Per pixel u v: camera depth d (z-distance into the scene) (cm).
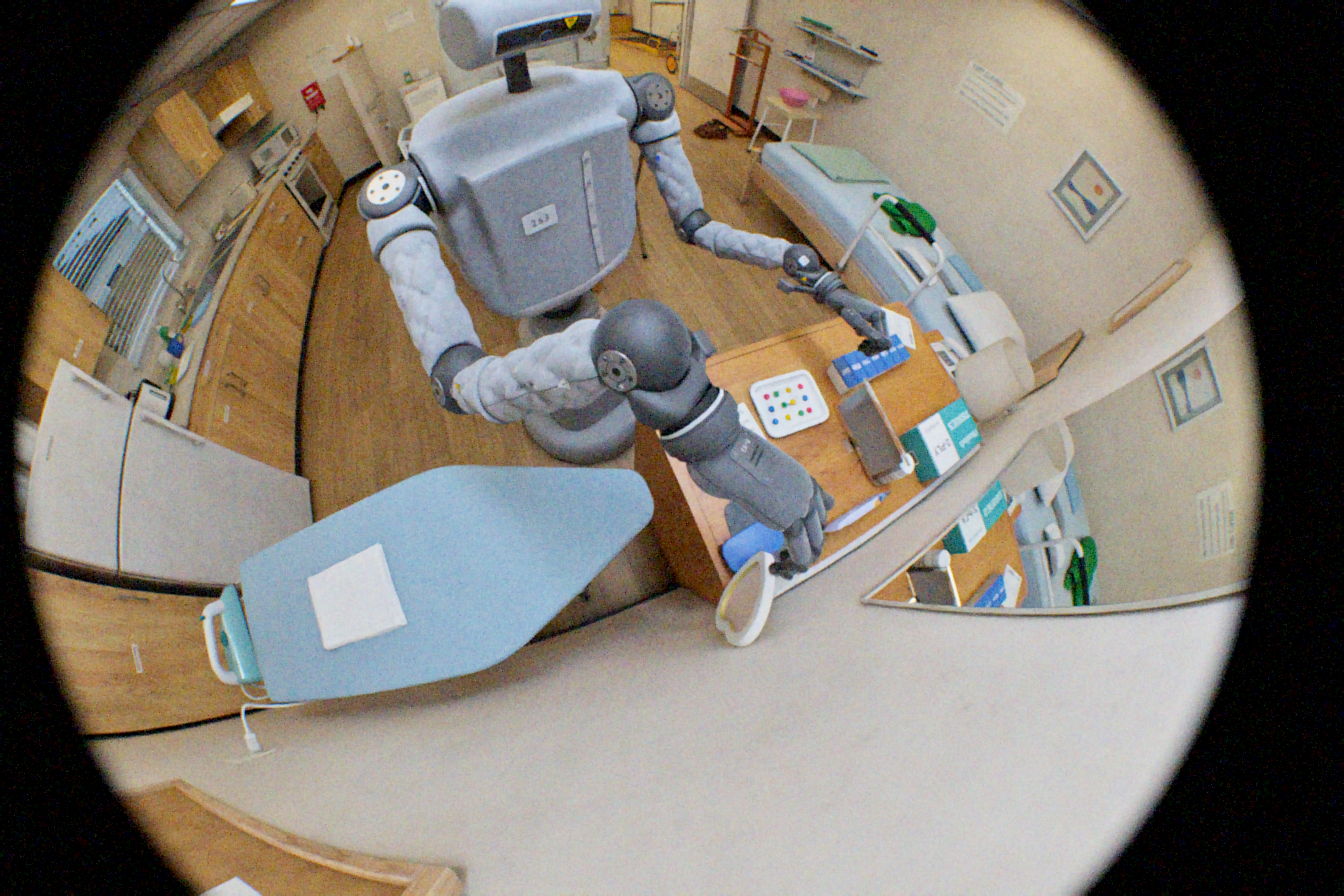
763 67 171.9
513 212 48.2
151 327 53.9
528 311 69.9
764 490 25.1
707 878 9.0
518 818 17.7
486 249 52.9
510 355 33.5
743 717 25.3
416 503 57.8
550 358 26.7
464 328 41.8
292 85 92.5
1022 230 92.9
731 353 70.1
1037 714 6.5
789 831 10.4
